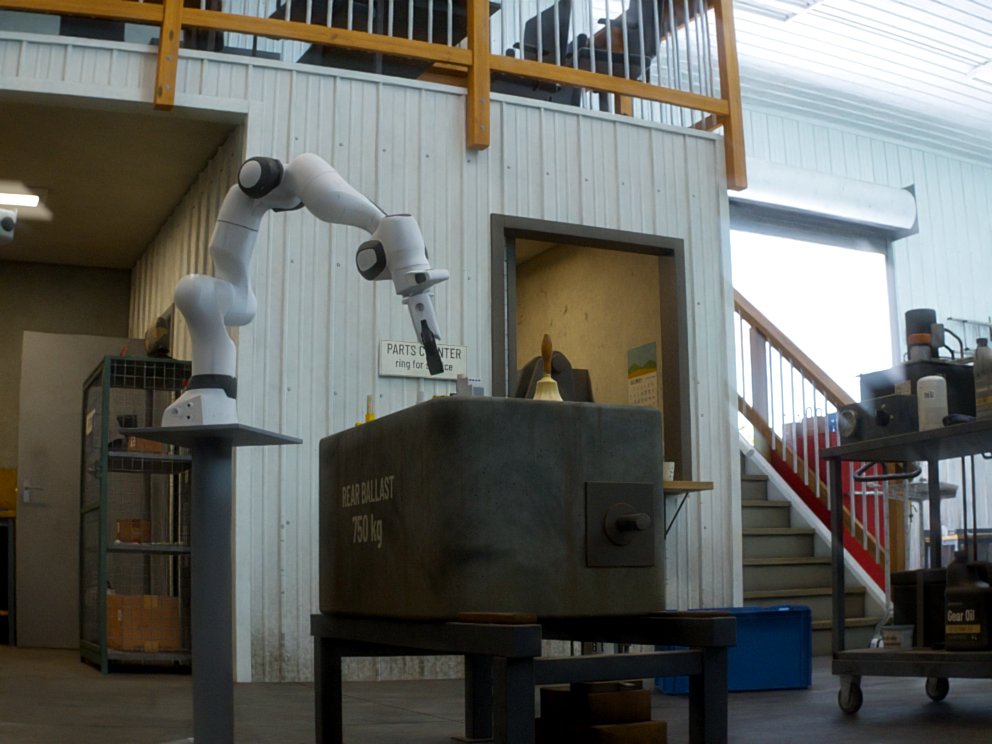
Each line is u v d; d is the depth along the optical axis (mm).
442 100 6491
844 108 13969
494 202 6533
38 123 6080
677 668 2480
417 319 2828
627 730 3049
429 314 2828
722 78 7246
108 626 6283
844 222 14221
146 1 6722
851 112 14034
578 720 3114
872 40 12055
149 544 5932
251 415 5823
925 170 15080
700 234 7065
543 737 3259
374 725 3888
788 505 8180
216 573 3021
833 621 3870
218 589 3018
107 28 7714
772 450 8704
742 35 12100
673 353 6897
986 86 13056
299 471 5883
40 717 3679
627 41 7248
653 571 2761
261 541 5759
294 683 5617
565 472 2703
